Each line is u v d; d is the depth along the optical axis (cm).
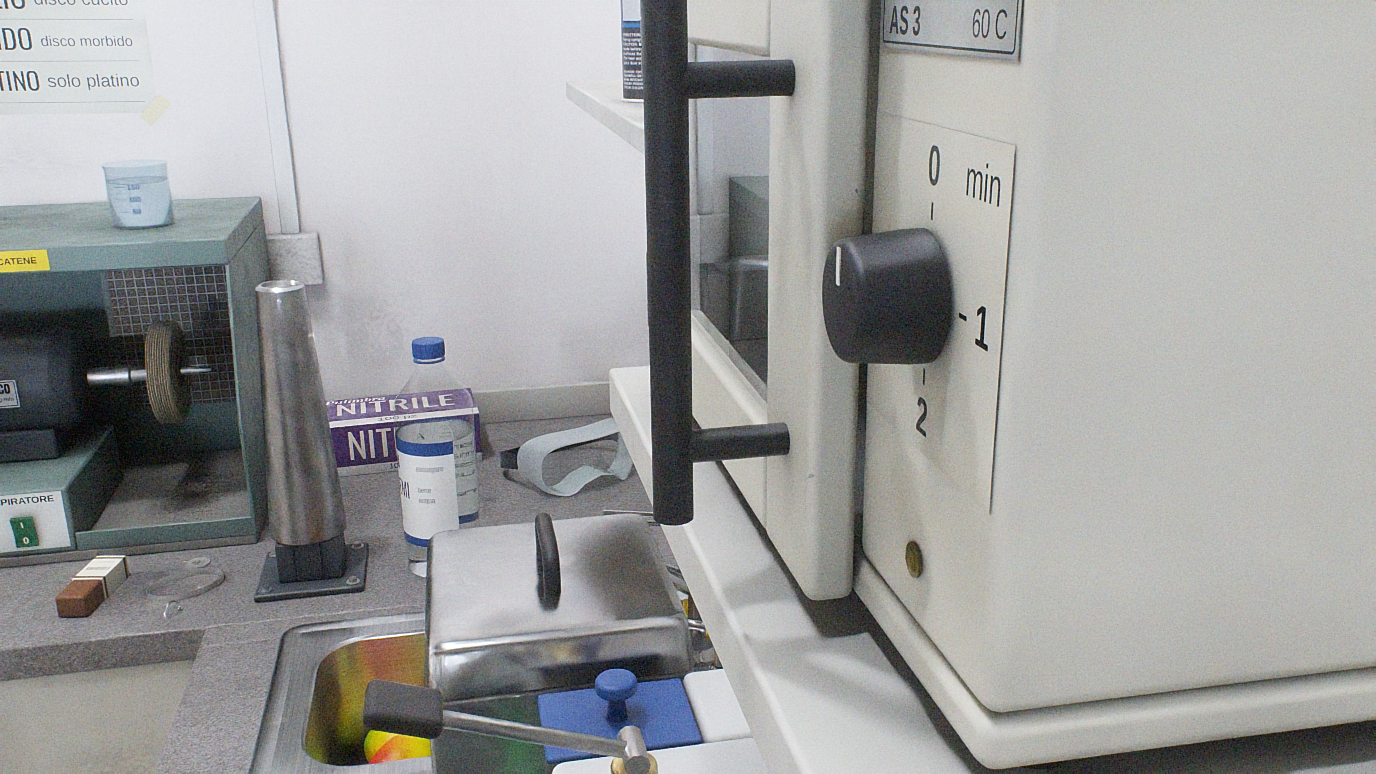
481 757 73.0
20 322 155.2
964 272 21.6
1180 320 20.5
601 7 165.4
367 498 151.3
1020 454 20.7
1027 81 18.9
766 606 30.7
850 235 26.0
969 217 21.2
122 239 132.9
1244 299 20.6
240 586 129.1
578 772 62.0
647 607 74.8
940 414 23.1
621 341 180.2
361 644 118.1
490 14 162.9
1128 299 20.2
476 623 73.2
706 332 40.6
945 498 23.3
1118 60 18.9
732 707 67.5
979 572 22.0
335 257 168.4
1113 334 20.3
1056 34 18.6
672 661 73.6
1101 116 19.1
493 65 164.9
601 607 74.8
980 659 22.2
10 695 120.3
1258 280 20.5
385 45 161.4
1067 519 21.2
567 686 72.8
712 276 45.8
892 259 22.1
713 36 33.9
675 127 26.1
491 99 166.2
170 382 141.0
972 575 22.3
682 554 36.2
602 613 74.1
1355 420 21.8
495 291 174.2
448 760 72.6
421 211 168.8
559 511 146.6
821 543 28.2
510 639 71.6
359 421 157.8
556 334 177.9
